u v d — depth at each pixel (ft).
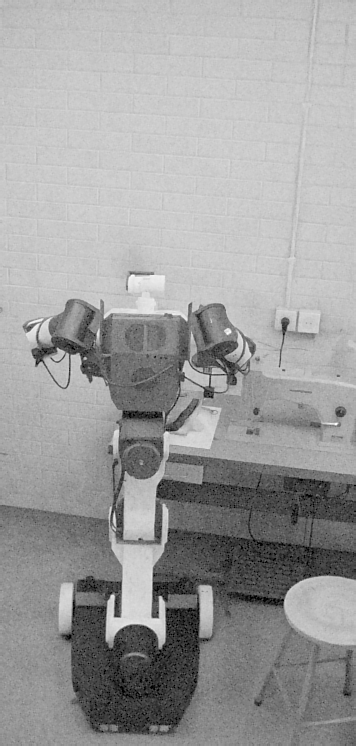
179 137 10.983
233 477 12.762
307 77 10.377
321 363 11.829
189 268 11.637
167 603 10.700
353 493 12.516
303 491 10.553
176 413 11.062
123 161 11.230
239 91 10.633
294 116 10.633
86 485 13.272
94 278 11.933
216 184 11.134
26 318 12.353
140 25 10.530
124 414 8.917
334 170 10.802
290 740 8.927
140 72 10.751
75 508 13.475
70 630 10.715
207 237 11.428
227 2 10.251
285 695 9.250
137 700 9.225
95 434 12.893
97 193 11.458
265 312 11.689
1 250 12.015
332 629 8.608
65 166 11.391
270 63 10.439
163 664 9.790
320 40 10.235
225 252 11.464
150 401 8.614
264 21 10.262
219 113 10.779
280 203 11.083
